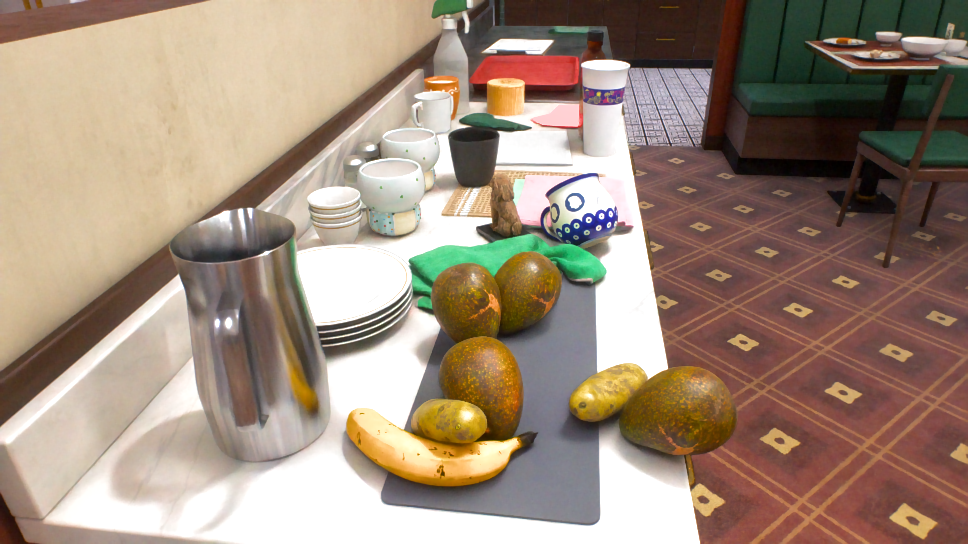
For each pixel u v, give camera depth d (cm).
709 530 160.1
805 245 297.9
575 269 81.4
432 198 108.8
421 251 91.3
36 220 52.4
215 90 77.0
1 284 49.5
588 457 55.4
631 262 87.4
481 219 100.8
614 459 55.5
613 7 633.3
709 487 172.1
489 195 108.8
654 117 494.7
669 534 48.7
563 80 186.0
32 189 51.9
